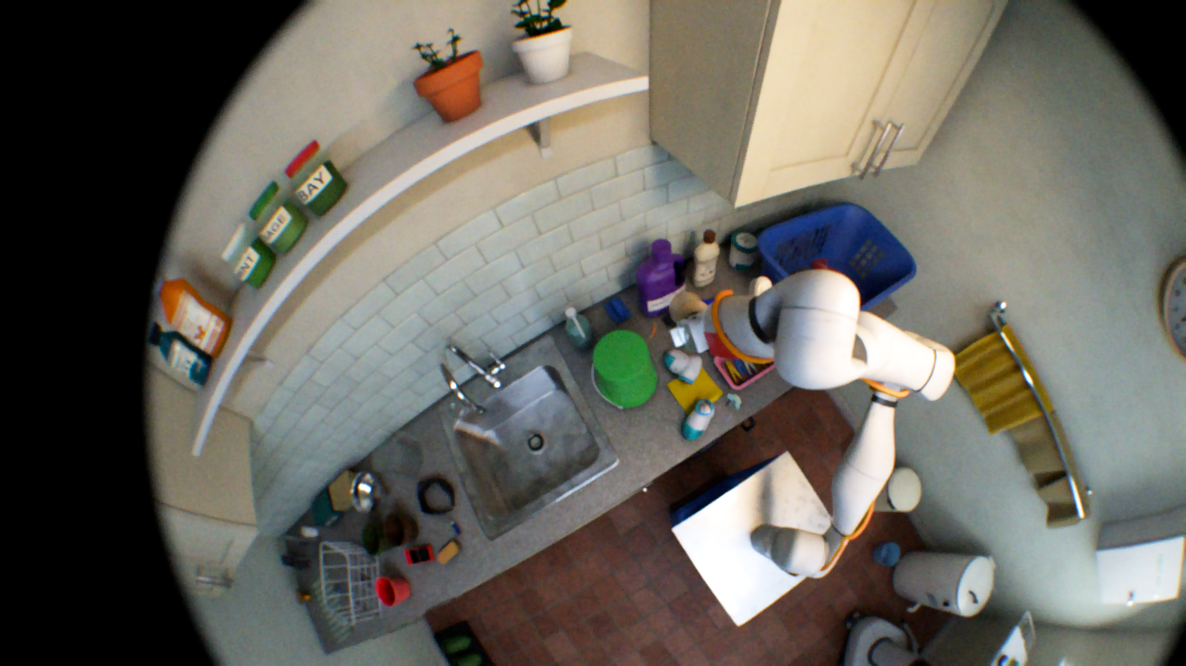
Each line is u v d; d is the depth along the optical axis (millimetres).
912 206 904
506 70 321
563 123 489
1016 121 379
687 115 482
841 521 529
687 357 983
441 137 256
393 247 456
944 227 838
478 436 1046
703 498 1641
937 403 1262
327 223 208
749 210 1108
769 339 313
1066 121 229
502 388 971
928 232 908
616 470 923
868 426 486
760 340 322
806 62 305
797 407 1999
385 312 547
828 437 1950
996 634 1081
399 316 588
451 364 854
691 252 1155
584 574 1592
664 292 978
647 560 1649
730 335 360
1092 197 291
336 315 442
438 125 270
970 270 832
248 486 254
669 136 570
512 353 1015
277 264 187
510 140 454
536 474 1056
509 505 1007
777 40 252
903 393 393
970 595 1063
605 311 1088
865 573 1677
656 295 971
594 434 949
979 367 912
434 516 815
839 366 249
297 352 394
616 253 935
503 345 957
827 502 1817
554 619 1485
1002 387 849
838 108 422
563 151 549
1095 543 530
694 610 1572
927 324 1129
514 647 1388
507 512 959
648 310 1040
